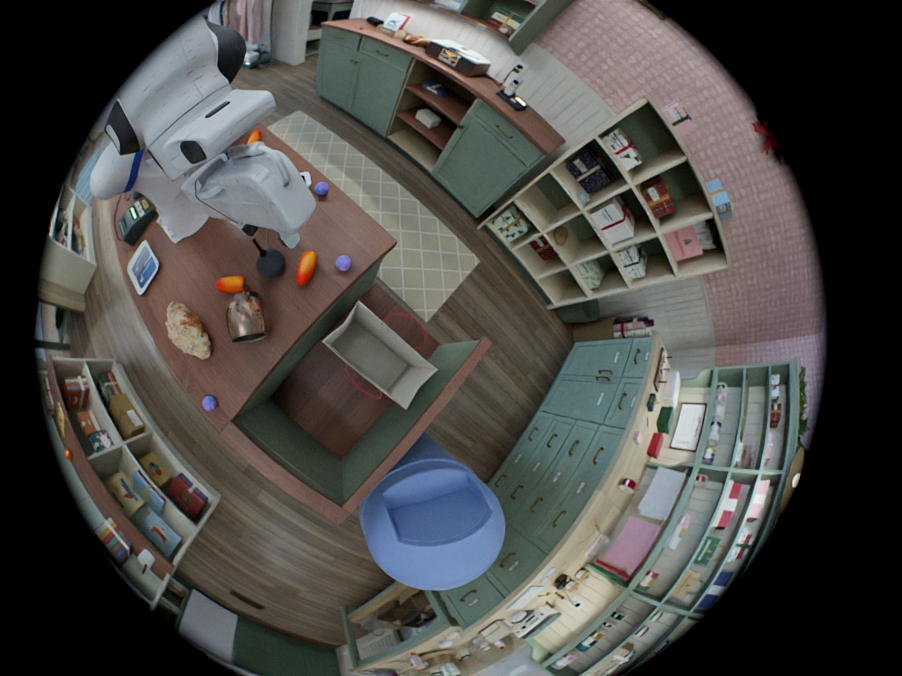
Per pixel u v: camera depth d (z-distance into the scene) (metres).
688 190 0.646
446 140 1.357
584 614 0.493
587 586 0.682
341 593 1.092
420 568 0.407
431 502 0.633
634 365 1.225
